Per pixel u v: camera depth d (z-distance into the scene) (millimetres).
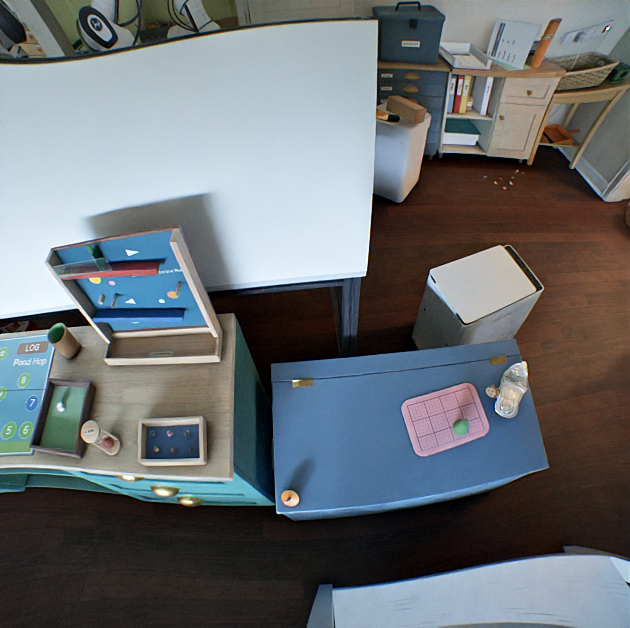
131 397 840
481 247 2063
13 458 750
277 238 857
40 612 1176
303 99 584
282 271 949
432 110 2179
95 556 1258
